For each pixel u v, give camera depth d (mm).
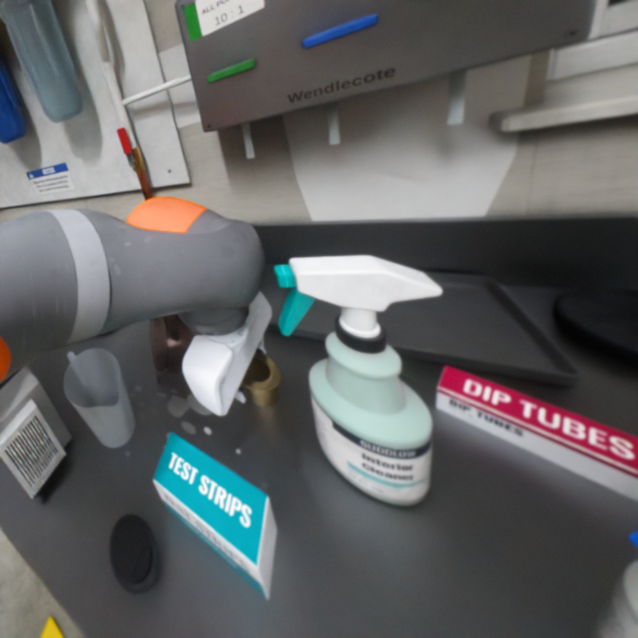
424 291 216
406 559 256
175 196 691
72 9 600
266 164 544
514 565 235
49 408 426
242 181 584
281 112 392
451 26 281
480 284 431
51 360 629
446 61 293
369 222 484
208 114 447
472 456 294
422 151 418
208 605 273
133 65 583
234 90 412
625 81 320
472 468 287
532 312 383
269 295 563
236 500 285
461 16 275
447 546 254
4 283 174
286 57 362
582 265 374
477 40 276
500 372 337
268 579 267
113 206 824
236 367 379
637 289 358
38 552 353
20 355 180
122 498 369
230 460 363
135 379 512
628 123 317
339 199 504
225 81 413
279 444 359
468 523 261
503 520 255
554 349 328
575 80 359
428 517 271
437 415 330
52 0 616
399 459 257
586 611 210
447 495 278
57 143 810
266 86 388
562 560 230
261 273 285
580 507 247
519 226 389
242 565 263
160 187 703
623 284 362
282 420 380
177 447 343
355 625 238
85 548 340
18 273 184
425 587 241
